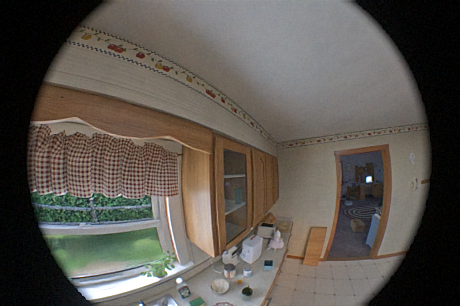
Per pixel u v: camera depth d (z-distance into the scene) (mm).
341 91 375
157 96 278
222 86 549
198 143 440
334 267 558
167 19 115
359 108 434
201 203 512
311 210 1258
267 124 1094
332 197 1066
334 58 196
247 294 329
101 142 254
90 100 101
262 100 682
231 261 683
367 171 2264
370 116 444
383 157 512
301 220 1328
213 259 722
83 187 158
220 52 312
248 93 615
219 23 172
